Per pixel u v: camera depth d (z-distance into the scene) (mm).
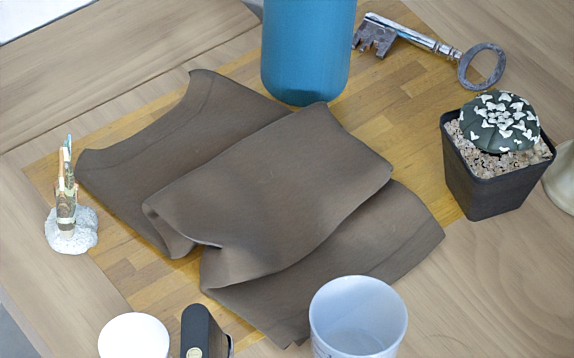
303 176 1110
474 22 1259
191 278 1081
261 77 1202
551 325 1071
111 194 1116
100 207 1118
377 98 1199
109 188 1120
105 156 1142
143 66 1211
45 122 1169
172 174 1134
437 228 1109
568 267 1104
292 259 1082
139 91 1194
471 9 1269
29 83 1194
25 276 1077
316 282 1078
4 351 1562
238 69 1212
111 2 1255
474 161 1083
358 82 1209
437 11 1265
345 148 1129
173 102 1187
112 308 1063
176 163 1139
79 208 1095
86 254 1092
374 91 1204
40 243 1096
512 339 1062
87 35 1230
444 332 1063
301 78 1160
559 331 1068
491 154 1085
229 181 1111
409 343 1056
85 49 1220
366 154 1124
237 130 1153
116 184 1125
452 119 1105
